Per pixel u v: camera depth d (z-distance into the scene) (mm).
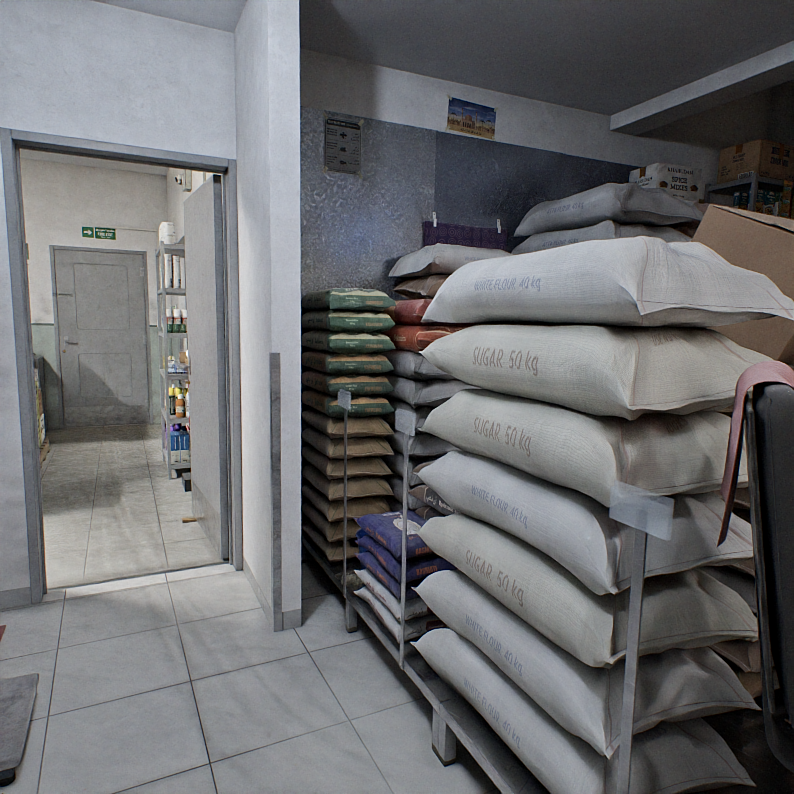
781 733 1045
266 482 2565
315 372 2928
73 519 3898
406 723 1987
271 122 2273
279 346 2396
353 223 3184
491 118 3460
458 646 1812
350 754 1842
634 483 1201
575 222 3167
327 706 2066
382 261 3282
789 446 776
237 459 3077
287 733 1930
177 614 2682
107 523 3834
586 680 1337
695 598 1379
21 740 1759
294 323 2410
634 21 2642
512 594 1495
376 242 3253
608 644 1206
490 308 1576
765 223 1823
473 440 1665
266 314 2442
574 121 3714
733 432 1033
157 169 6810
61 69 2551
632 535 1279
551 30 2731
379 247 3264
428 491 2443
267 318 2428
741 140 4363
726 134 4290
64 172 6652
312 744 1882
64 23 2536
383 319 2736
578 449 1249
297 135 2321
